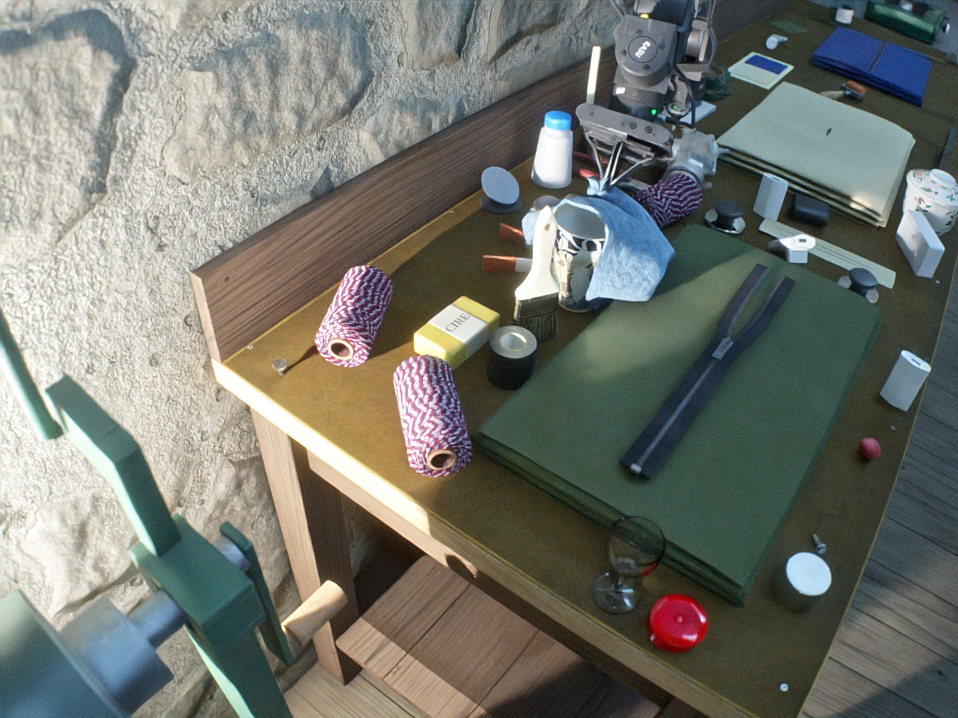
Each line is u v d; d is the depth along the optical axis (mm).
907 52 1751
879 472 719
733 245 948
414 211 985
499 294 916
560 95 1161
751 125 1230
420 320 875
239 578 499
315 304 892
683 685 568
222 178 721
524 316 814
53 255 596
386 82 852
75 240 609
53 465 693
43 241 581
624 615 604
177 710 1090
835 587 619
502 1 956
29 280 586
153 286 710
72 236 605
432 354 815
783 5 2031
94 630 449
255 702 633
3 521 662
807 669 560
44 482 691
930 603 1539
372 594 1343
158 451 818
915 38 2133
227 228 759
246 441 948
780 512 640
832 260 1001
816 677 554
